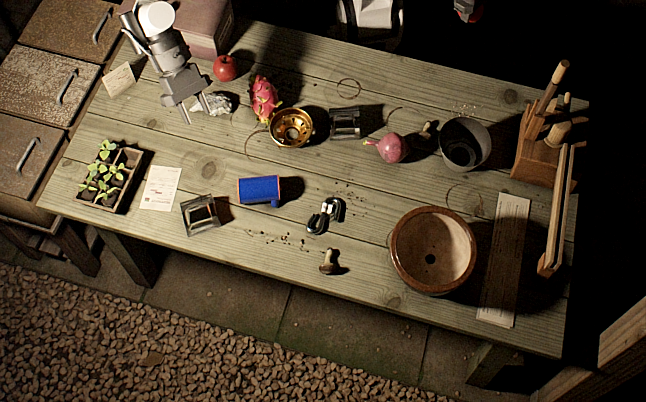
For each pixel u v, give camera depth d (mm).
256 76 1914
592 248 2535
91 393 2257
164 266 2475
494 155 1903
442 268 1703
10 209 1997
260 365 2311
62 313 2392
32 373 2284
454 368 2314
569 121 1736
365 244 1765
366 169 1875
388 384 2287
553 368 2318
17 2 3080
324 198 1829
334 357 2322
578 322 2404
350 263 1739
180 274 2461
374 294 1700
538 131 1749
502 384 2290
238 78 2019
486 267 1739
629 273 2489
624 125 2807
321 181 1854
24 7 3070
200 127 1933
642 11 3112
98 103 1968
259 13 3072
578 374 1803
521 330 1661
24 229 2329
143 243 2299
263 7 3090
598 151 2744
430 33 3032
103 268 2469
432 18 3075
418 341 2357
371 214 1808
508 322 1668
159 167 1866
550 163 1758
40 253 2466
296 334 2359
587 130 1810
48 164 1964
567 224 1802
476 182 1860
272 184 1784
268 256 1745
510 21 3074
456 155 1901
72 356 2314
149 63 2041
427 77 2032
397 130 1938
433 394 2267
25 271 2464
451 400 2259
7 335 2356
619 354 1540
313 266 1734
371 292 1702
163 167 1866
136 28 1684
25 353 2314
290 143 1912
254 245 1759
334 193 1837
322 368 2316
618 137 2778
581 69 2945
